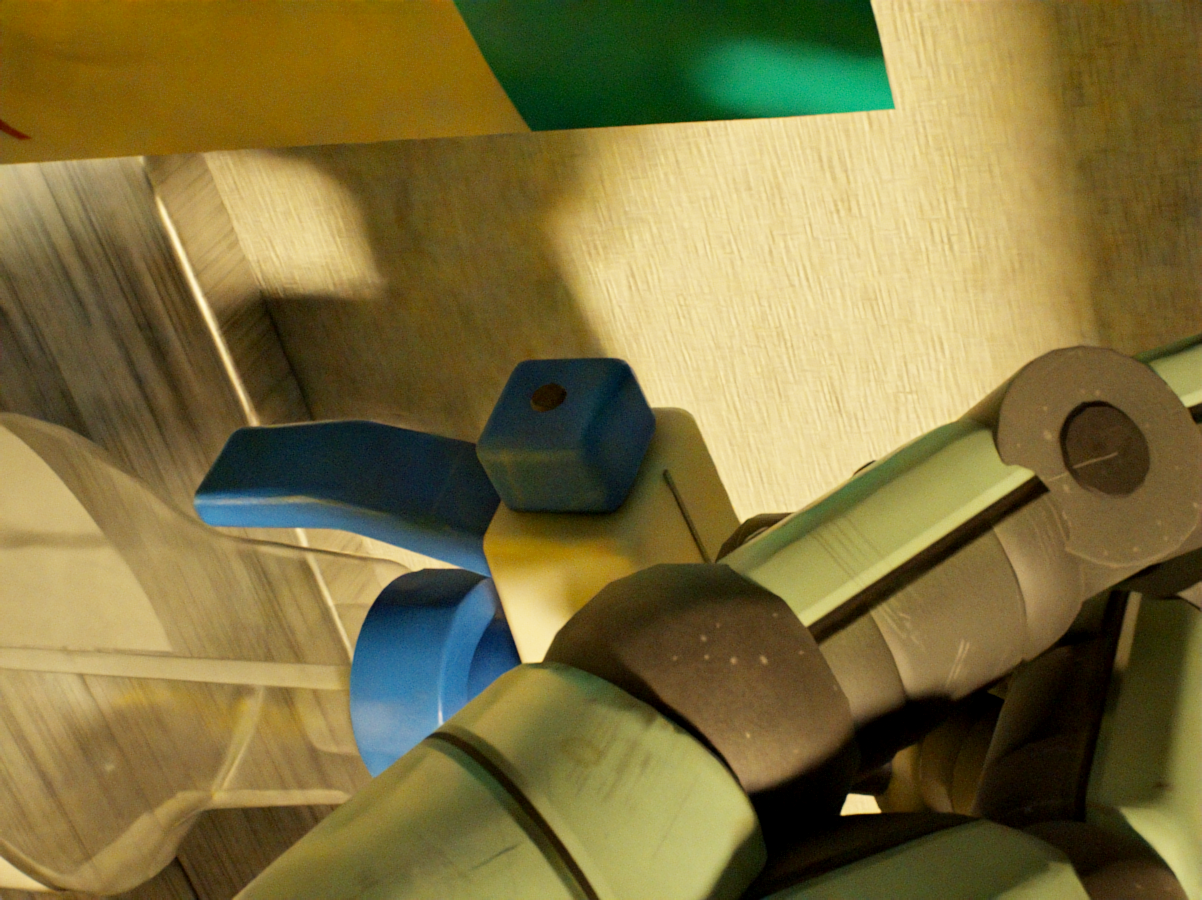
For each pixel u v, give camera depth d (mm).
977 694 139
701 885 117
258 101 259
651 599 129
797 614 131
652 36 234
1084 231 311
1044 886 119
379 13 240
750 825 122
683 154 331
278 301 386
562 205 347
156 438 395
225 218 374
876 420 348
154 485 404
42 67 260
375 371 387
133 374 387
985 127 307
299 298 384
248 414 382
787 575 132
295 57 250
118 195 361
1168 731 139
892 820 127
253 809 458
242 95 258
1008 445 140
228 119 265
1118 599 158
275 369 388
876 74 230
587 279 354
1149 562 140
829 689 129
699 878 117
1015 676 157
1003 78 301
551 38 238
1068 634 155
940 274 326
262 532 400
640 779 119
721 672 126
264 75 254
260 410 384
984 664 137
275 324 390
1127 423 143
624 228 345
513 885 112
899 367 340
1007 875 120
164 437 394
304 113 260
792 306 341
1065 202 309
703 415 362
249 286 380
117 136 274
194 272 367
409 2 238
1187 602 159
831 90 233
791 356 347
